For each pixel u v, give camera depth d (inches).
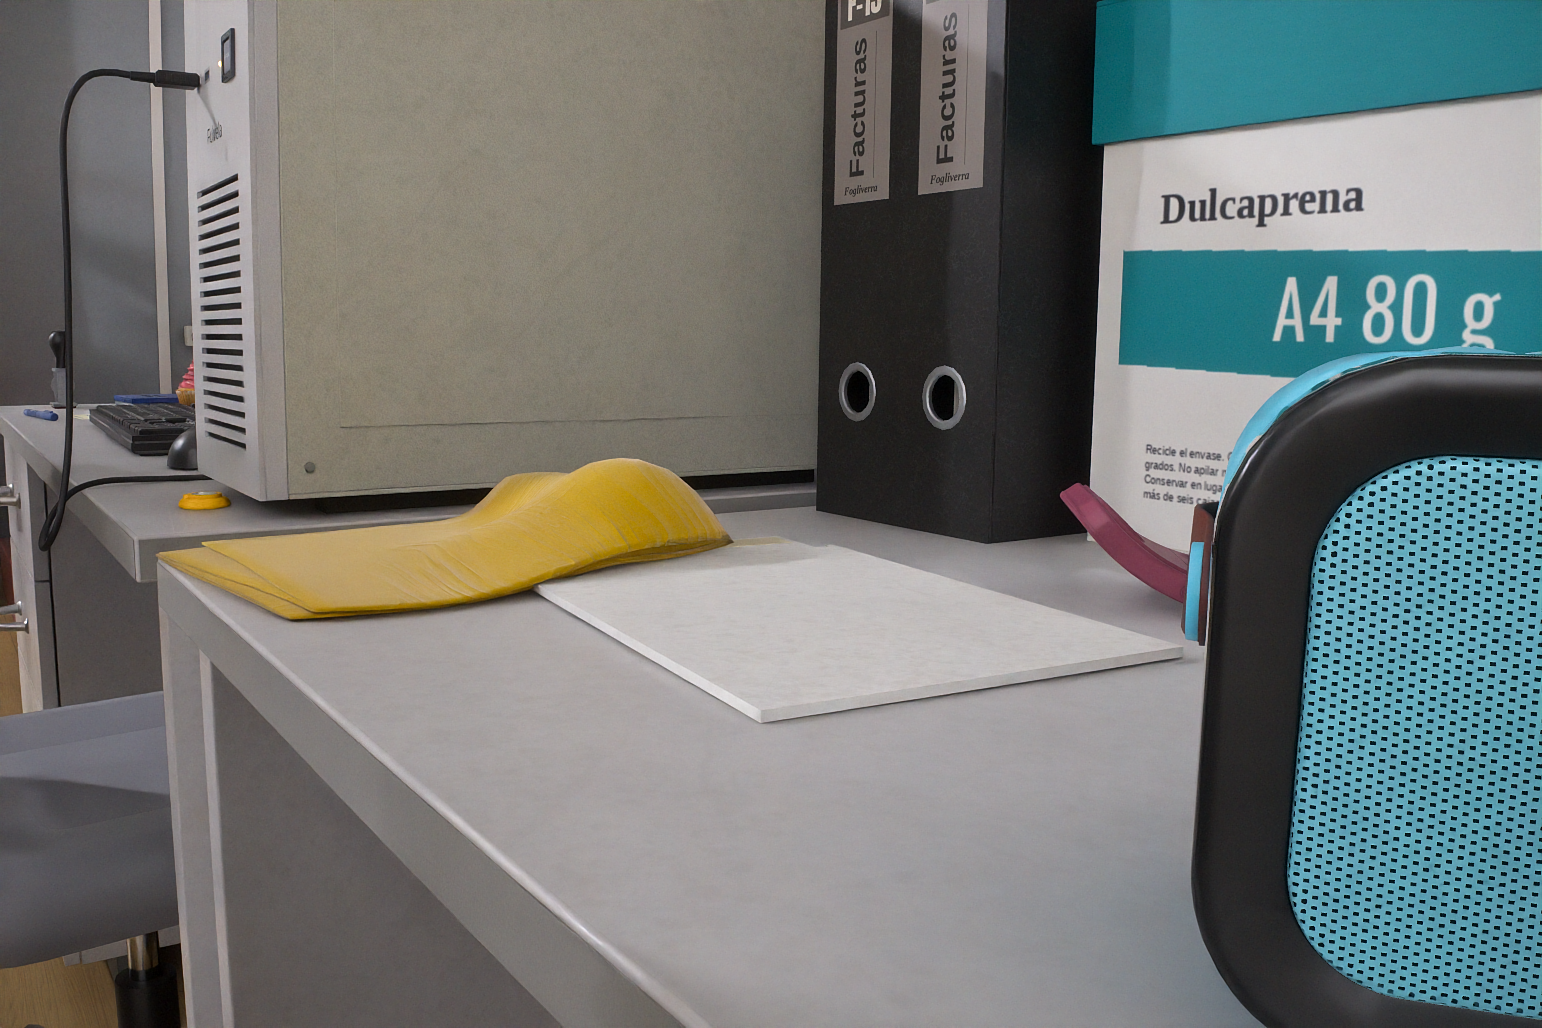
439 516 29.11
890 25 27.50
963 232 26.10
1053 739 13.23
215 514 28.69
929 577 21.19
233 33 27.13
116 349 181.64
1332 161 21.81
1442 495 6.40
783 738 13.15
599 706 14.19
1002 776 12.07
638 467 23.14
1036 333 26.22
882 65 27.81
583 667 15.86
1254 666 6.80
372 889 24.85
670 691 14.85
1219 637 6.84
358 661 15.94
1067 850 10.30
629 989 8.24
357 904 24.71
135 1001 43.67
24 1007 60.66
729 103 33.07
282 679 15.49
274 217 26.94
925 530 27.68
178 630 26.43
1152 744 13.08
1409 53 20.38
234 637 17.70
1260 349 23.21
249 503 30.65
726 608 18.60
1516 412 6.20
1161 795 11.59
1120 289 25.66
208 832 27.24
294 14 26.65
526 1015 27.20
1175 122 24.11
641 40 31.39
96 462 39.87
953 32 25.92
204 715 23.36
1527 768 6.34
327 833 24.20
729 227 33.52
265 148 26.66
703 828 10.68
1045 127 25.70
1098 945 8.64
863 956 8.47
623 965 8.37
